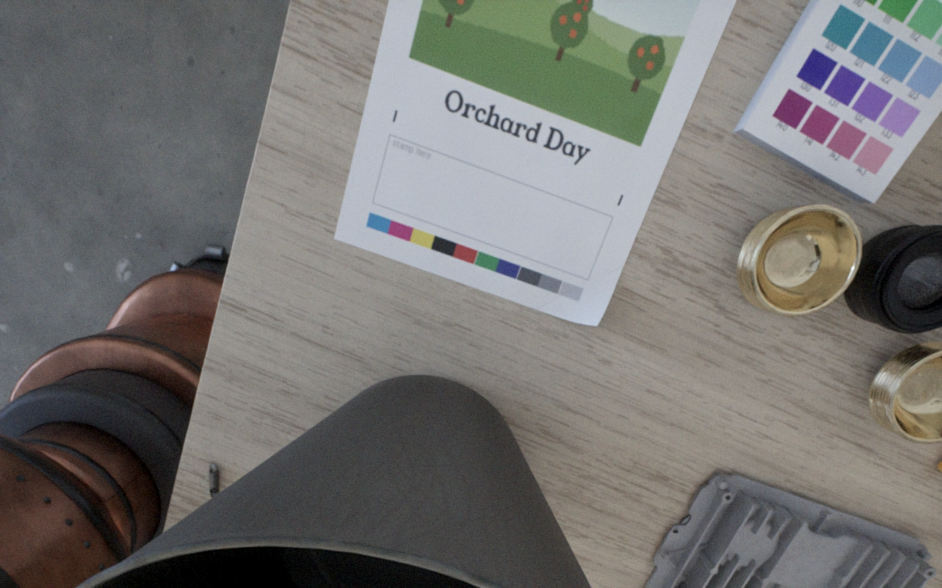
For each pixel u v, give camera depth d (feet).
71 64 3.857
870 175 1.318
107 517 2.118
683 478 1.676
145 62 3.831
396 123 1.362
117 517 2.497
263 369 1.605
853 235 1.272
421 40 1.298
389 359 1.580
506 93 1.329
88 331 4.533
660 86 1.313
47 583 1.735
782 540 1.640
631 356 1.549
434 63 1.313
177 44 3.785
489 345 1.554
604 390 1.587
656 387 1.578
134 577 0.906
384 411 1.222
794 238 1.353
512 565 0.765
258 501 0.805
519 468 1.210
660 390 1.581
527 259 1.465
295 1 1.283
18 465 1.889
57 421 2.691
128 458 2.668
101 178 4.109
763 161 1.362
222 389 1.632
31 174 4.121
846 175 1.320
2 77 3.905
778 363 1.539
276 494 0.820
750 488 1.651
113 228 4.233
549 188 1.400
